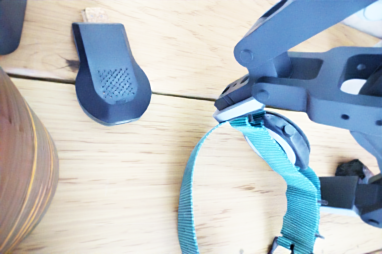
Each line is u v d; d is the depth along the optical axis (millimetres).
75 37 116
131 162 121
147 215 117
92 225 106
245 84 102
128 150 122
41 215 90
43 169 70
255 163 155
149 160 125
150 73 139
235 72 169
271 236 146
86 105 110
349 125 75
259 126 127
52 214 101
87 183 110
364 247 180
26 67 111
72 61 121
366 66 85
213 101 162
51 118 110
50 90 113
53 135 109
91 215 107
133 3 147
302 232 132
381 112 65
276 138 124
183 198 118
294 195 140
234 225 137
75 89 110
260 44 77
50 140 92
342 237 172
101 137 118
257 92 94
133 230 113
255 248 139
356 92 200
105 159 116
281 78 87
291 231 139
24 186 52
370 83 77
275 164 140
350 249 173
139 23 145
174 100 141
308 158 126
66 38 123
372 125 70
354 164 179
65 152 109
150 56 142
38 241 96
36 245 96
